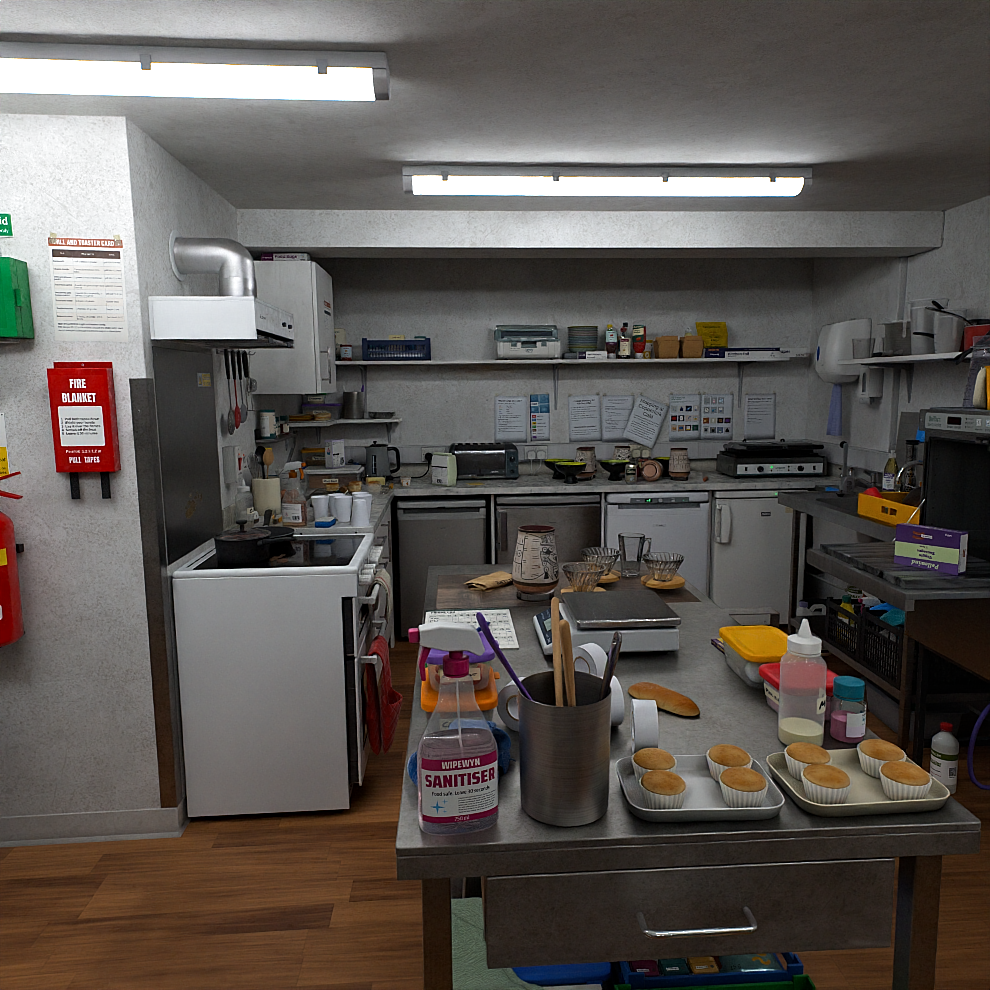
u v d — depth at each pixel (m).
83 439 2.295
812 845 0.985
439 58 1.842
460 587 2.160
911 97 2.140
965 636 2.472
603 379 4.841
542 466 4.883
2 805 2.479
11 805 2.481
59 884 2.297
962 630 2.486
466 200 3.240
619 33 1.723
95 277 2.276
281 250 3.486
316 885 2.271
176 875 2.328
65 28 1.687
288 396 4.352
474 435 4.835
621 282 4.765
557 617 1.102
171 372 2.520
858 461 4.254
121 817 2.508
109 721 2.464
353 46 1.775
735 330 4.854
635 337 4.589
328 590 2.510
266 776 2.583
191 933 2.082
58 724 2.455
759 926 0.997
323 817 2.625
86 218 2.254
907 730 2.992
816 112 2.243
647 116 2.253
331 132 2.367
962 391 3.462
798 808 1.028
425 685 1.276
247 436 3.461
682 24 1.685
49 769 2.473
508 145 2.507
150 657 2.443
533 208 3.397
